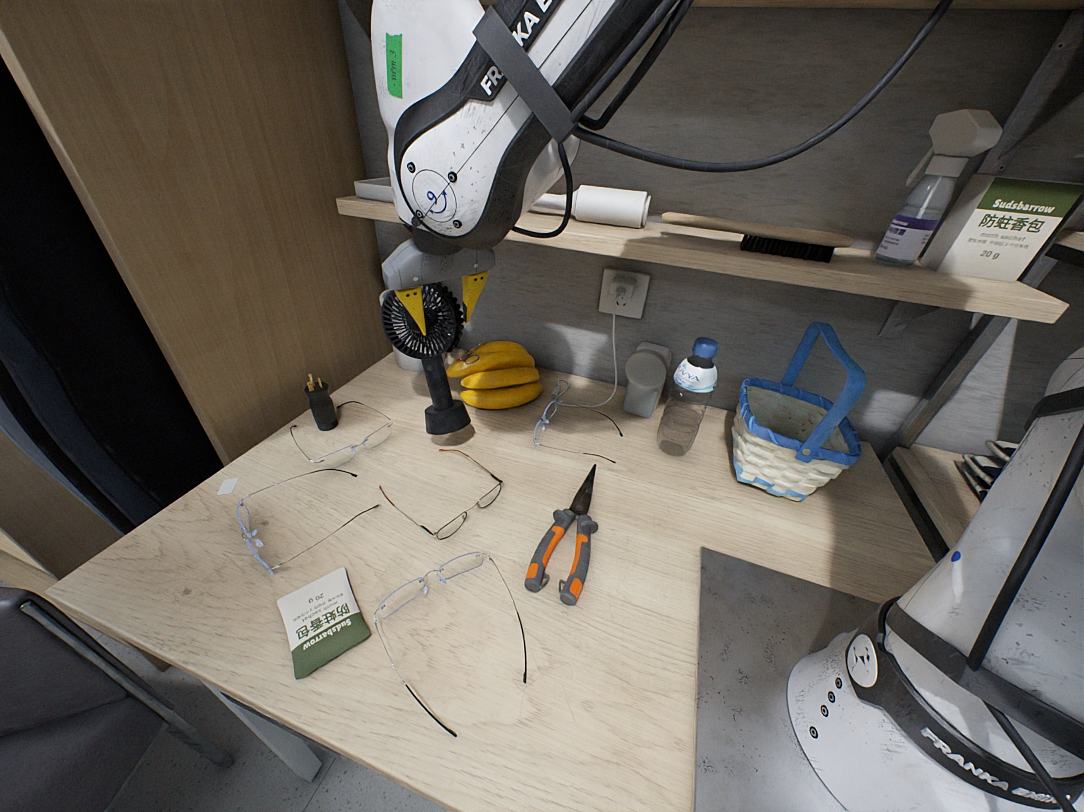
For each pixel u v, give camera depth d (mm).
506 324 873
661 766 343
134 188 467
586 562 477
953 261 503
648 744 355
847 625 447
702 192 630
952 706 254
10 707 553
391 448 647
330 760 935
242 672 379
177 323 541
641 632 434
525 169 251
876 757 301
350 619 415
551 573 485
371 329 915
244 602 432
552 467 636
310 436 657
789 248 529
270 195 621
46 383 507
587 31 195
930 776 273
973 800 262
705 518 571
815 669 373
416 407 742
